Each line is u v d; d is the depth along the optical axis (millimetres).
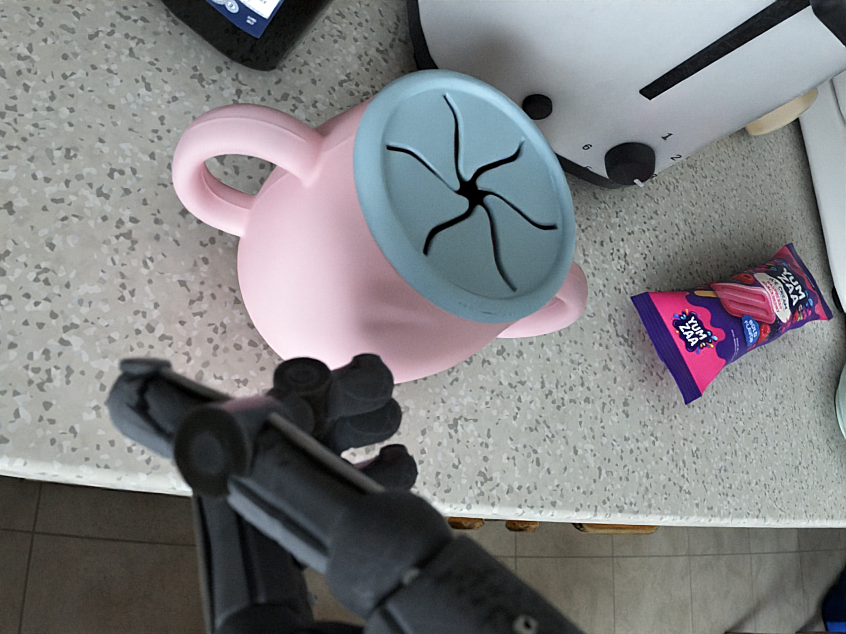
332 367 203
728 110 283
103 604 931
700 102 278
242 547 100
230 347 220
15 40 204
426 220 169
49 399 184
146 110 225
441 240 170
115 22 226
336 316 181
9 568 874
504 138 195
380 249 162
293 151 171
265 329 211
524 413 285
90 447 187
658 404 339
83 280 199
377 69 292
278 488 94
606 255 347
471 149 186
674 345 332
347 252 169
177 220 221
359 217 163
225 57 249
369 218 160
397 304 171
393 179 166
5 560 874
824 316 427
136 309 206
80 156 208
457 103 187
